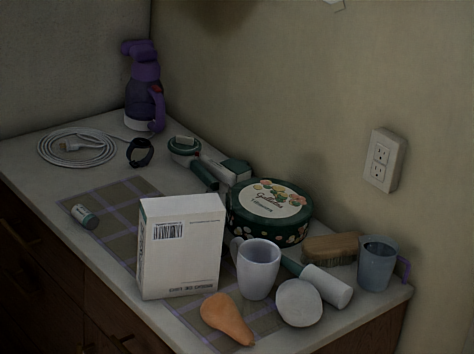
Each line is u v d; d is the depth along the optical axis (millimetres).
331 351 1661
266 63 1935
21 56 2028
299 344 1575
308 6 1782
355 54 1717
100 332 1813
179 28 2157
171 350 1589
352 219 1857
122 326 1722
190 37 2132
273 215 1812
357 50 1709
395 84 1657
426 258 1719
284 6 1838
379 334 1768
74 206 1822
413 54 1602
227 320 1545
